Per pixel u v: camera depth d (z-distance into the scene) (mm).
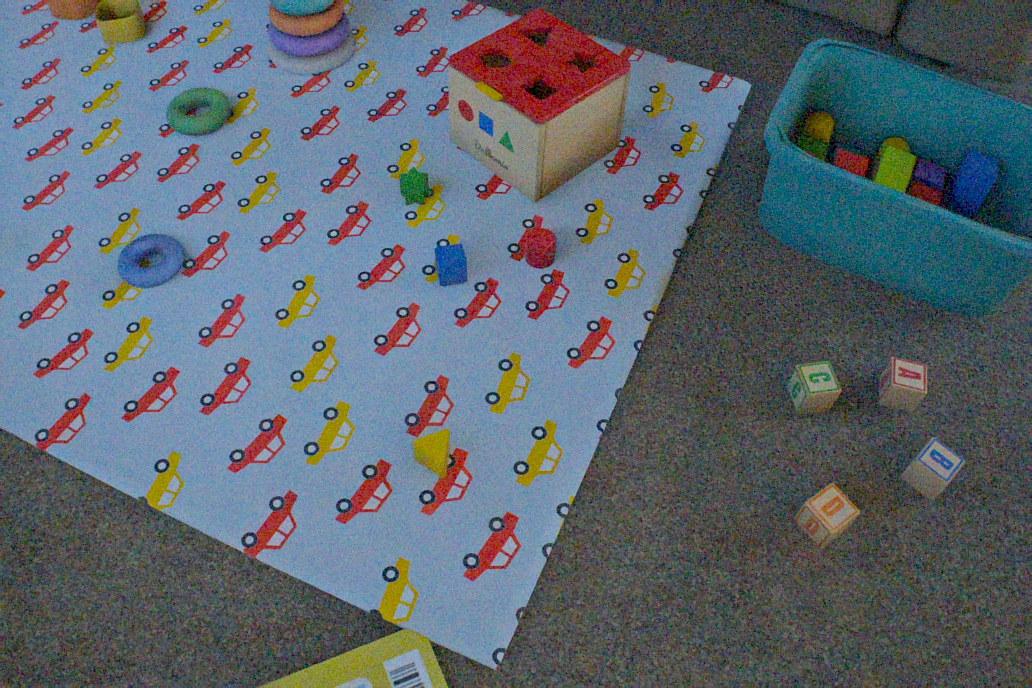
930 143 1094
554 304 985
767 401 922
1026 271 920
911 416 913
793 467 875
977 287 950
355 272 1008
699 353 957
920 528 836
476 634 760
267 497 833
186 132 1129
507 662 754
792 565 812
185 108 1154
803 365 902
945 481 823
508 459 865
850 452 886
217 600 779
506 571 795
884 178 1015
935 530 834
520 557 804
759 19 1347
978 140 1057
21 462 856
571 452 871
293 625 768
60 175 1097
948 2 1167
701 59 1277
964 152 1078
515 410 901
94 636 755
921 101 1062
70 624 760
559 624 775
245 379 917
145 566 796
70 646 748
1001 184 1075
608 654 760
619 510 844
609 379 924
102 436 867
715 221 1078
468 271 1013
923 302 1007
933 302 998
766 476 868
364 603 774
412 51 1262
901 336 978
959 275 948
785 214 1020
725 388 930
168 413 888
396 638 756
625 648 763
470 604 776
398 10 1320
